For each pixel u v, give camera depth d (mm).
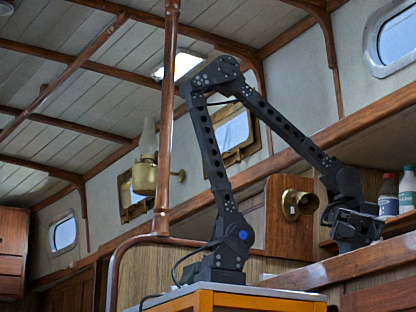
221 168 2532
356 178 2666
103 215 5229
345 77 3403
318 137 3495
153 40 3898
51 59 4068
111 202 5139
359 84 3334
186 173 4417
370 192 3654
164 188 3302
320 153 2659
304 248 3477
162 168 3319
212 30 3772
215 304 2209
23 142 5091
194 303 2212
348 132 3340
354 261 2320
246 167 3969
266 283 2658
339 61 3433
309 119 3588
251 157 3936
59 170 5408
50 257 5869
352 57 3369
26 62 4180
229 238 2468
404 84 3134
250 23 3689
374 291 2240
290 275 2558
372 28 3277
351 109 3372
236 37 3802
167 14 3471
